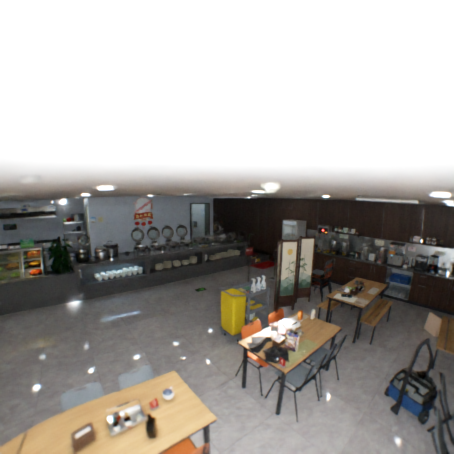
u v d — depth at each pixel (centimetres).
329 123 25.0
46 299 466.5
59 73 13.7
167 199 837.5
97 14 9.3
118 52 12.2
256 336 284.8
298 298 575.2
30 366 279.6
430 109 17.1
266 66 14.6
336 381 281.6
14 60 12.3
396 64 12.5
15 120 21.0
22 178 66.2
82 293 522.4
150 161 56.8
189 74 15.9
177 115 25.1
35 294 449.6
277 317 342.2
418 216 514.6
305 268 538.5
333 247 681.2
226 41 11.8
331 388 269.5
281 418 228.7
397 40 10.6
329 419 221.1
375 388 258.7
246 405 250.9
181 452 153.1
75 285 509.8
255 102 21.5
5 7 9.4
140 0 8.7
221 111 24.2
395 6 8.9
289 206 853.0
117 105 20.8
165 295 588.1
